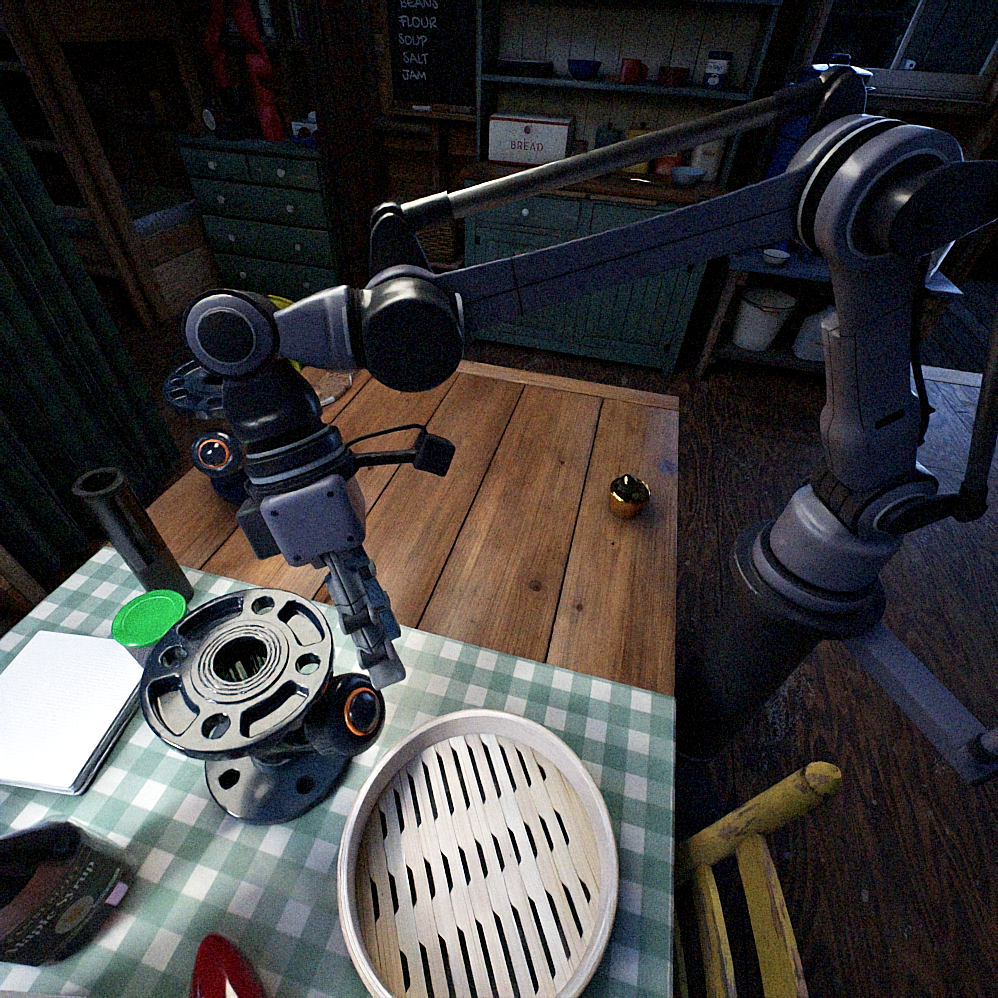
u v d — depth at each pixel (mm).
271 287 3010
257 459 311
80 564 1668
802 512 548
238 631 448
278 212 2696
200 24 2748
